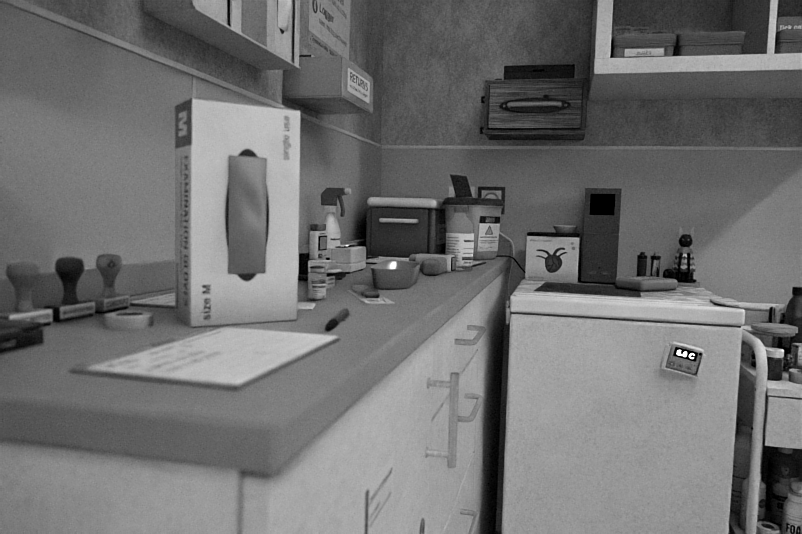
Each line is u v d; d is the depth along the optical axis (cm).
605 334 154.2
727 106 194.6
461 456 127.9
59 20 78.5
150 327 69.1
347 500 56.8
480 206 184.9
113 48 88.4
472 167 212.8
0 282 70.5
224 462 39.8
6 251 72.9
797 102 190.3
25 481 44.8
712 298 155.2
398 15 215.4
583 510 158.2
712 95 189.6
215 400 43.4
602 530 157.5
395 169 218.7
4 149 72.0
